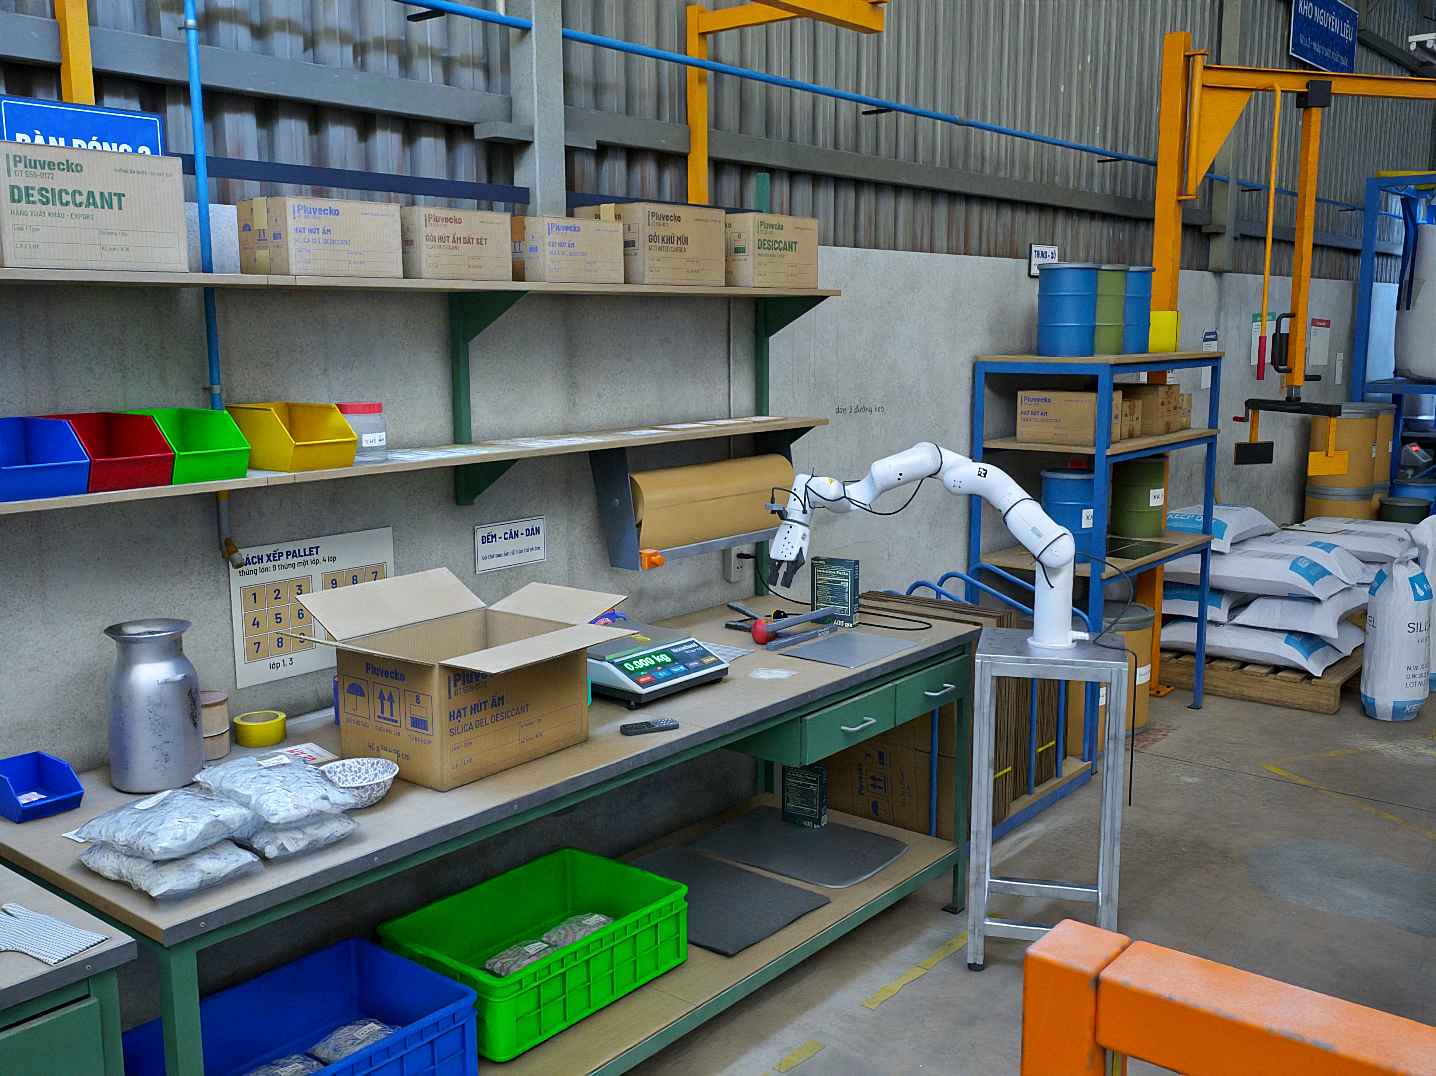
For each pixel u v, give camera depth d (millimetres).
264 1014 2776
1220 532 6259
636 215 3306
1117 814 3427
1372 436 8251
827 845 3922
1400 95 6117
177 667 2515
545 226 3054
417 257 2792
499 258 2959
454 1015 2647
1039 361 5046
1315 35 8126
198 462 2493
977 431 5240
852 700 3353
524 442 3288
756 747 3305
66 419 2527
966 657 3788
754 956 3248
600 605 2859
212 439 2640
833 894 3595
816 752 3244
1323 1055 829
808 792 4048
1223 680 6170
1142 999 901
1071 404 5065
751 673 3335
